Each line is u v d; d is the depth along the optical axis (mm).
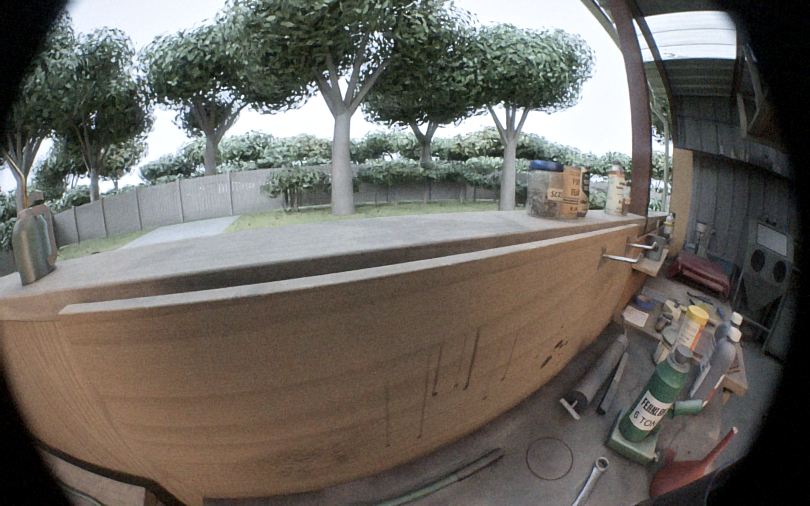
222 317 146
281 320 166
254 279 186
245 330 156
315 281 178
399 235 271
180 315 131
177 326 132
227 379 158
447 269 216
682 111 1440
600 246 375
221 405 160
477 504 222
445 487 260
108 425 123
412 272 201
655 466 145
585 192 464
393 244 237
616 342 457
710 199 1373
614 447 230
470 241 269
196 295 143
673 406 179
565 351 439
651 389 209
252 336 159
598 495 163
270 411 182
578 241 319
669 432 188
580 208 478
